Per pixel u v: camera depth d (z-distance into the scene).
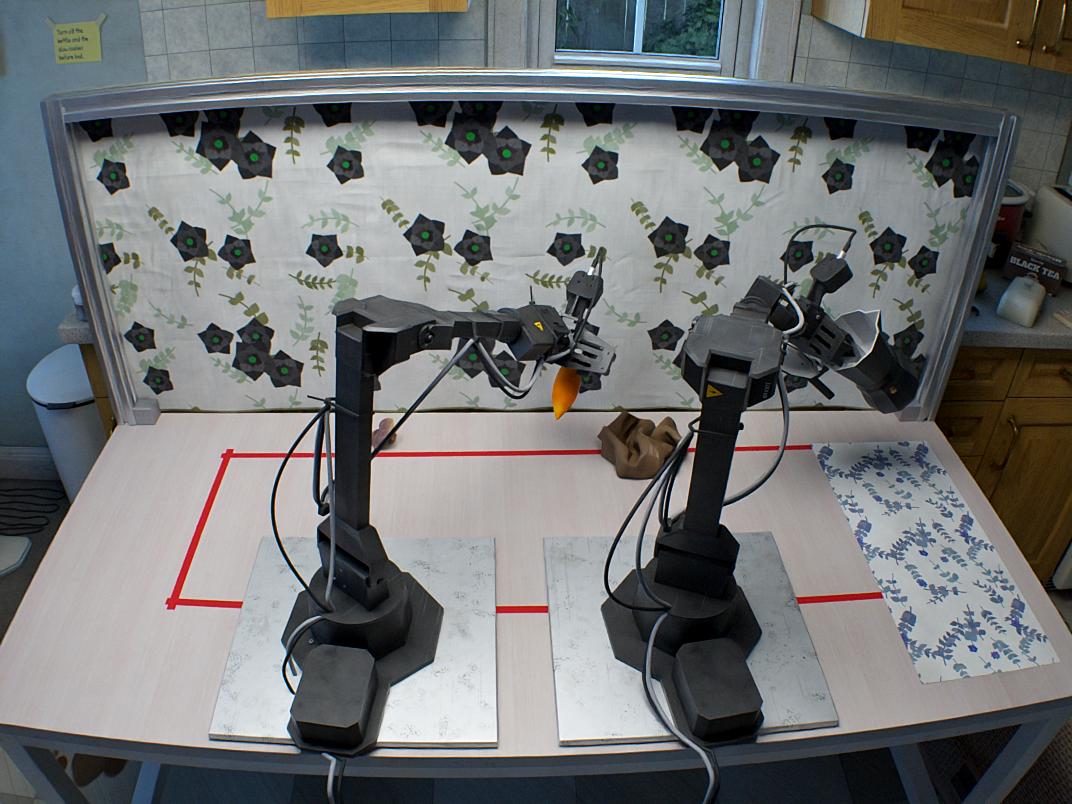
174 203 1.222
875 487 1.334
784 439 0.990
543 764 0.921
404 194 1.246
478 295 1.358
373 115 1.170
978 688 0.980
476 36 1.729
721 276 1.355
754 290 1.008
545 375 1.456
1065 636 1.047
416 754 0.902
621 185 1.254
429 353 1.415
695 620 0.974
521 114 1.182
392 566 1.029
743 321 0.864
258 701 0.933
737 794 1.626
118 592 1.074
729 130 1.212
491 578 1.129
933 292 1.390
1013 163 1.936
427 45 1.734
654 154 1.229
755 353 0.785
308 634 1.017
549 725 0.945
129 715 0.906
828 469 1.372
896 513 1.279
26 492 2.317
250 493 1.271
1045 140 1.897
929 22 1.440
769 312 0.969
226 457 1.344
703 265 1.345
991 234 1.278
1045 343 1.518
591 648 1.031
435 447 1.392
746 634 1.043
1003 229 1.689
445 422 1.453
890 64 1.788
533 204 1.267
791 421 1.491
